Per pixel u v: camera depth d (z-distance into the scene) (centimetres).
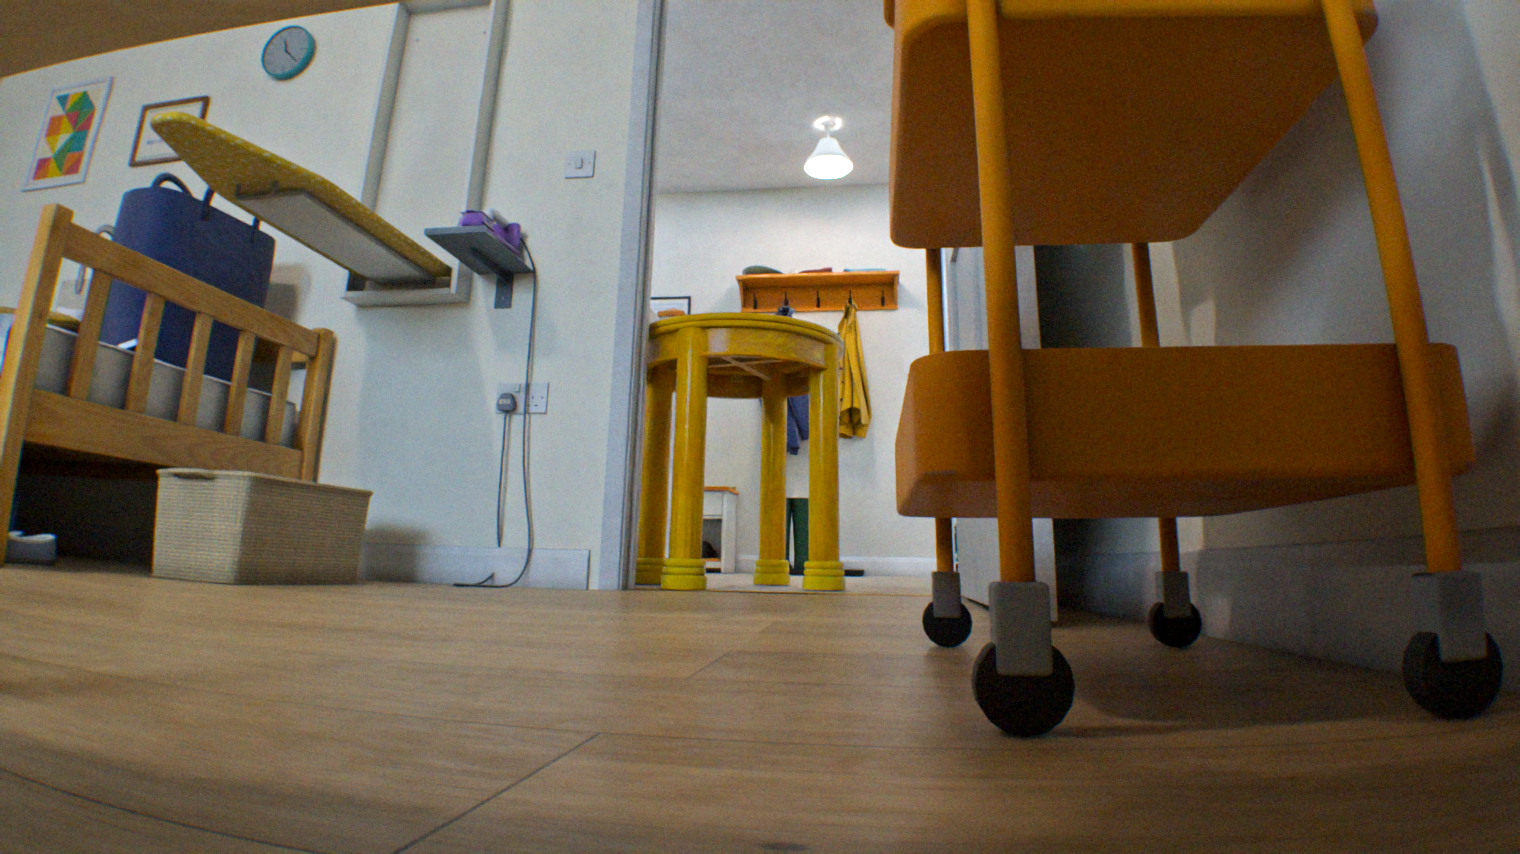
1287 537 72.7
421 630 83.6
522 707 43.9
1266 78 55.5
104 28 31.2
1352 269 61.5
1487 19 43.5
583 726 39.6
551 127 236.3
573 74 240.1
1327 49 51.5
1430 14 49.2
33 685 36.2
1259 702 45.0
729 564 432.8
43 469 226.0
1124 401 43.5
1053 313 171.5
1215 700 46.5
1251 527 80.4
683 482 210.3
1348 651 58.9
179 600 99.1
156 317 165.1
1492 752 28.2
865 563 441.3
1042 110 61.3
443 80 244.8
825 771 32.0
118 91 268.1
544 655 67.4
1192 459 42.2
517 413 214.5
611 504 203.8
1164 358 43.7
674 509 209.6
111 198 255.4
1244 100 58.4
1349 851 20.2
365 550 209.2
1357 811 23.7
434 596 146.9
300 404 217.2
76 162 261.5
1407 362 40.5
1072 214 79.7
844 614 126.6
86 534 222.4
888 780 30.7
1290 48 51.8
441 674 54.2
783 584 253.9
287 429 212.5
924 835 24.2
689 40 362.6
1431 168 50.8
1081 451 43.1
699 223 508.6
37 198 261.7
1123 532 124.5
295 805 24.1
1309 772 29.1
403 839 22.1
